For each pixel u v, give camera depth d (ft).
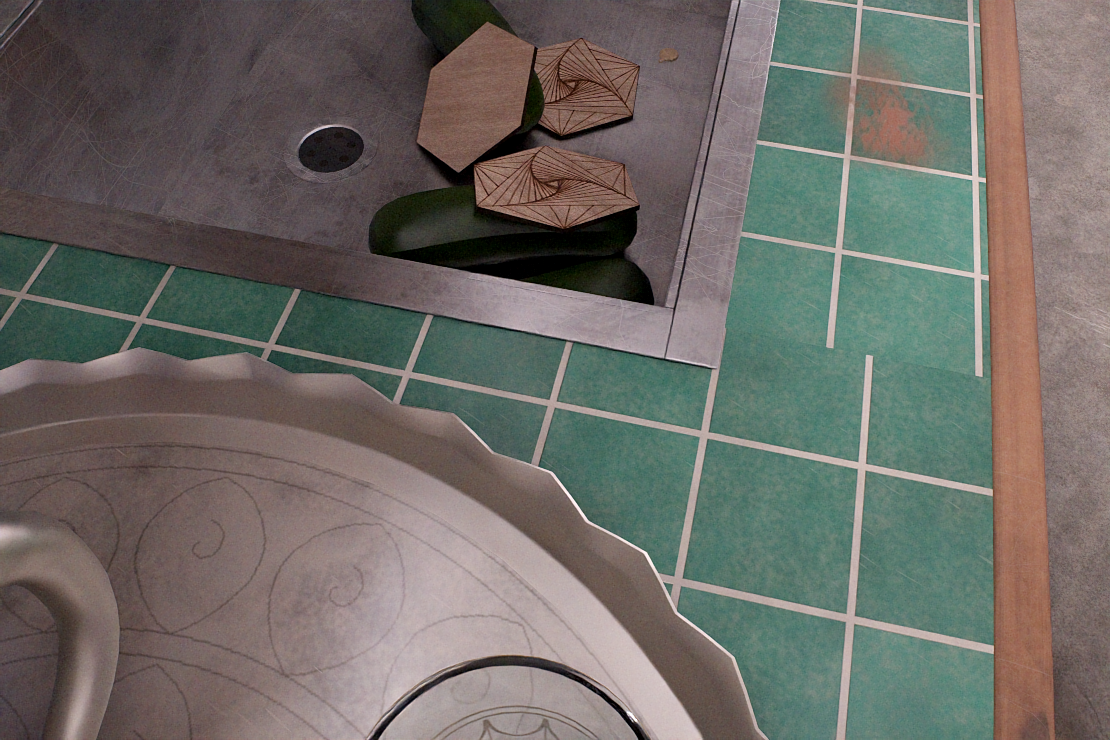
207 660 0.810
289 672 0.804
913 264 1.064
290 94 1.977
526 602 0.836
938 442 0.935
